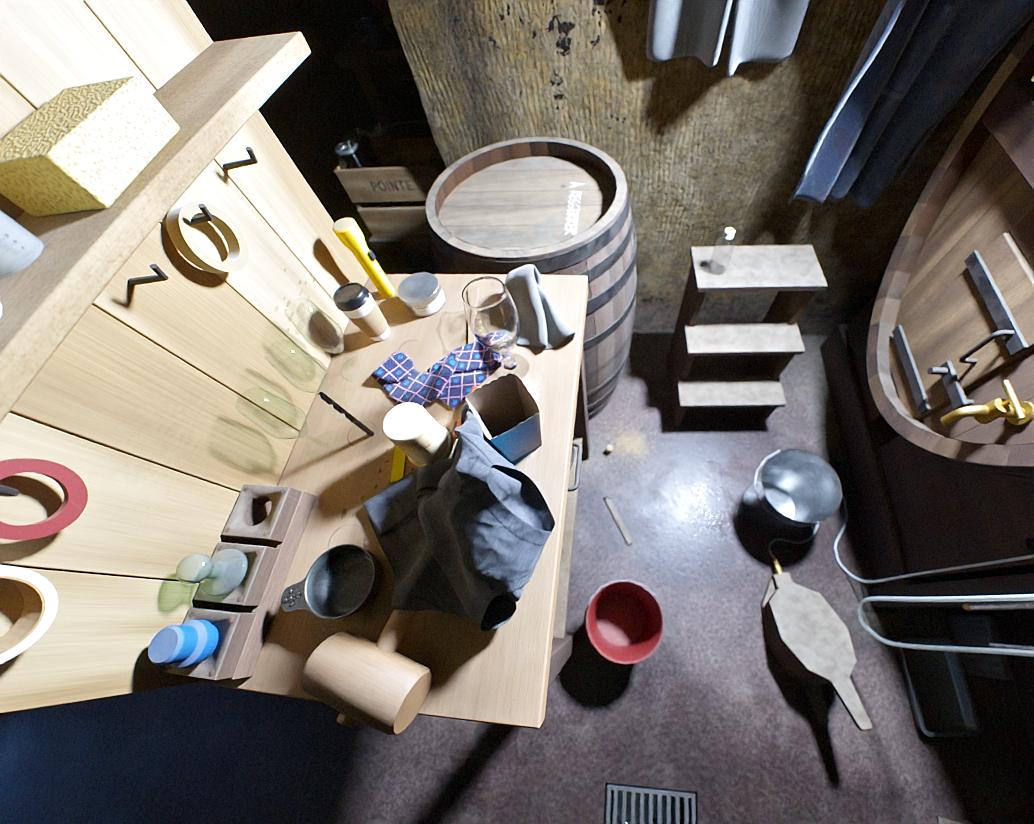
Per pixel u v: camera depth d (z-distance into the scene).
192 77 0.400
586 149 0.994
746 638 1.263
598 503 1.481
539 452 0.605
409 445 0.533
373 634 0.505
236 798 1.134
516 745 1.169
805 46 0.863
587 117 1.039
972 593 0.916
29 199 0.282
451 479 0.416
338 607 0.517
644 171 1.164
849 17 0.808
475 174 1.048
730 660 1.239
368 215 1.443
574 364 0.674
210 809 1.124
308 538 0.564
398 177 1.299
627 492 1.494
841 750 1.123
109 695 0.392
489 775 1.139
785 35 0.812
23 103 0.296
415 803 1.117
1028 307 0.711
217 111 0.356
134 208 0.297
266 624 0.508
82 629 0.368
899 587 1.157
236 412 0.529
